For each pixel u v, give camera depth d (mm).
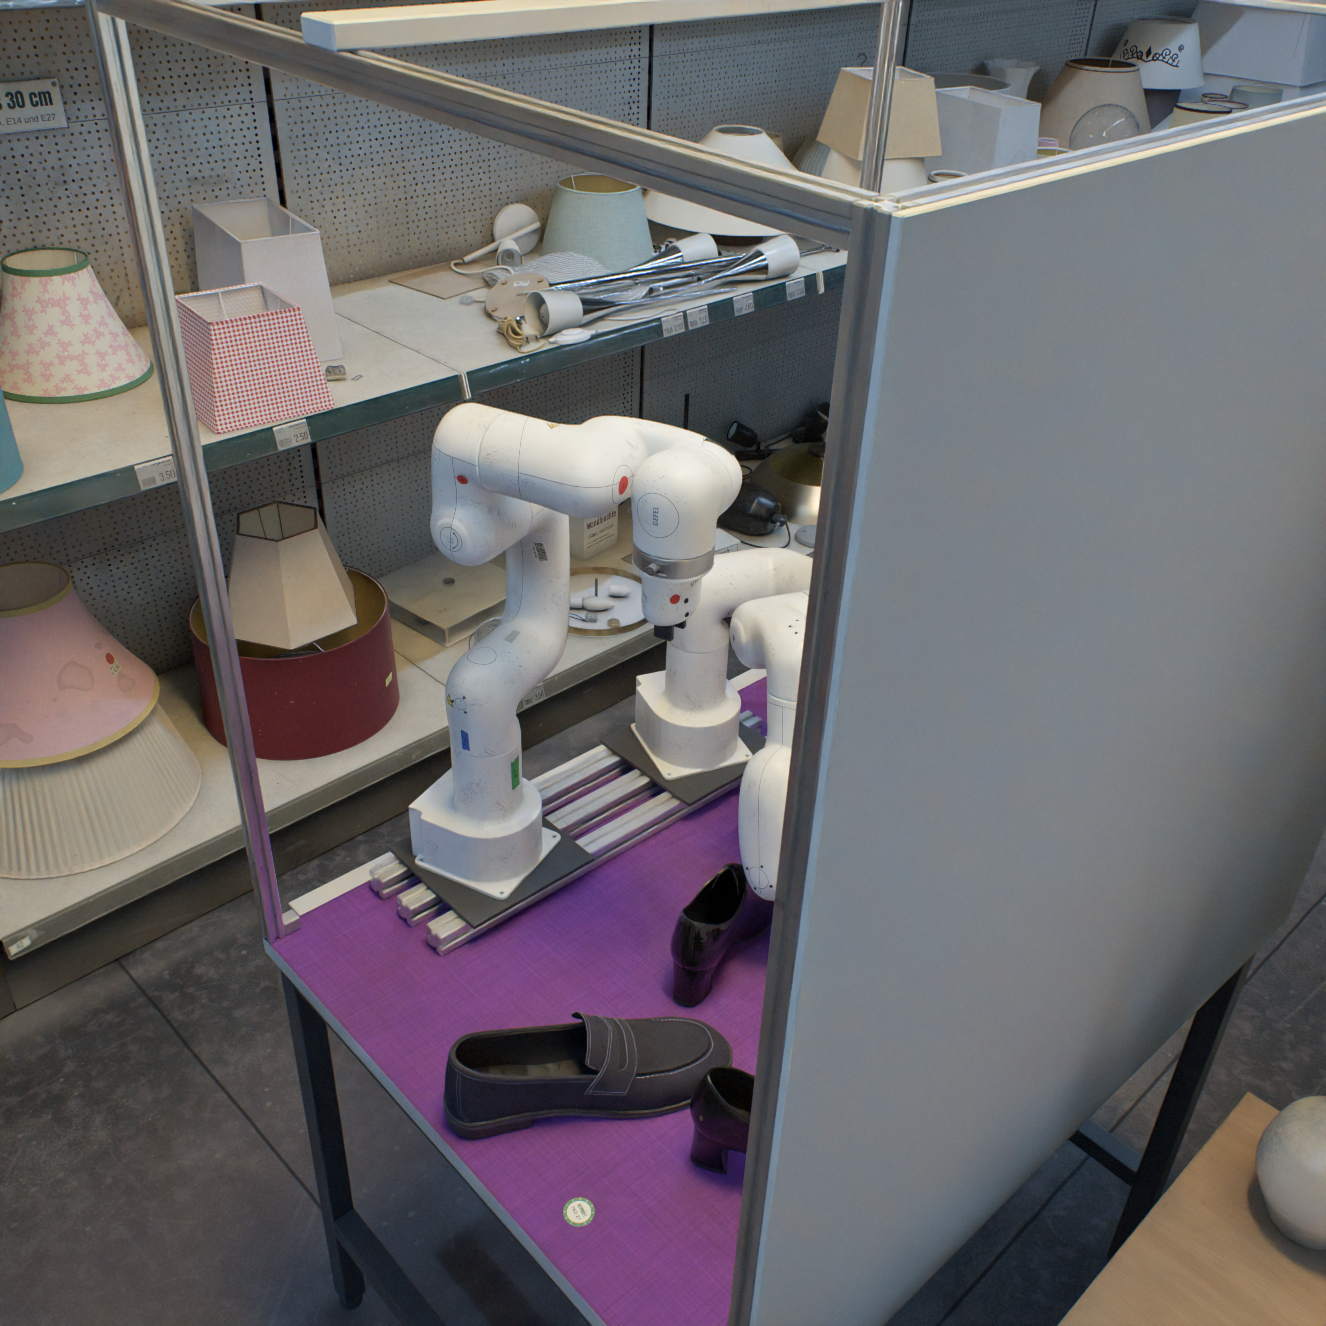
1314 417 906
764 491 3463
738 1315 947
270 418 2158
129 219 1055
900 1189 1019
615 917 1543
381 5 2583
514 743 1464
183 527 2756
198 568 1230
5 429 1908
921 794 740
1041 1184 2095
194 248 2522
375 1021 1401
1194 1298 1092
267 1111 2155
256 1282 1912
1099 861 1007
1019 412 630
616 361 3443
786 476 3602
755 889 1416
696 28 3164
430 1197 2034
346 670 2577
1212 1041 1682
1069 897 996
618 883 1592
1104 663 841
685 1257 1189
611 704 3141
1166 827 1088
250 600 2536
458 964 1473
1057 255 592
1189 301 701
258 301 2248
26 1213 1993
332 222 2701
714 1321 1141
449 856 1519
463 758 1458
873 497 575
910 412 566
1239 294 740
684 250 2852
